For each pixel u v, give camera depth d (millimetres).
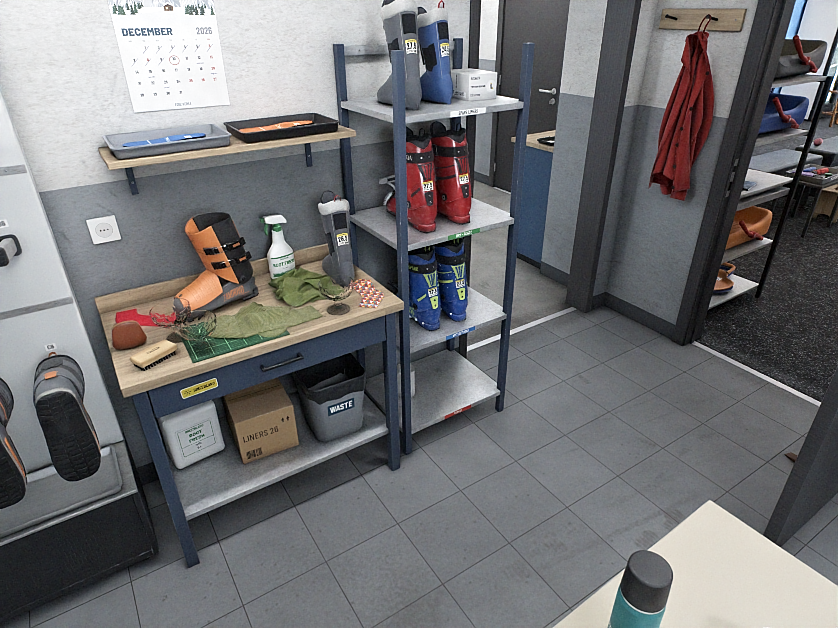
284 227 2162
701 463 2365
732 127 2607
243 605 1825
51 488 1801
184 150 1644
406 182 1842
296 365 1844
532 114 5189
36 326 1690
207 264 1821
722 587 1072
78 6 1550
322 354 1884
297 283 2016
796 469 1771
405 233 1926
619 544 2016
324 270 2142
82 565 1811
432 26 1840
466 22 2230
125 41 1640
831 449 1796
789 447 2445
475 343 3213
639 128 3036
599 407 2698
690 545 1155
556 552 1989
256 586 1884
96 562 1835
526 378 2913
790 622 1010
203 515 2149
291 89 1961
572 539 2037
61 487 1805
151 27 1660
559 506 2171
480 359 3072
